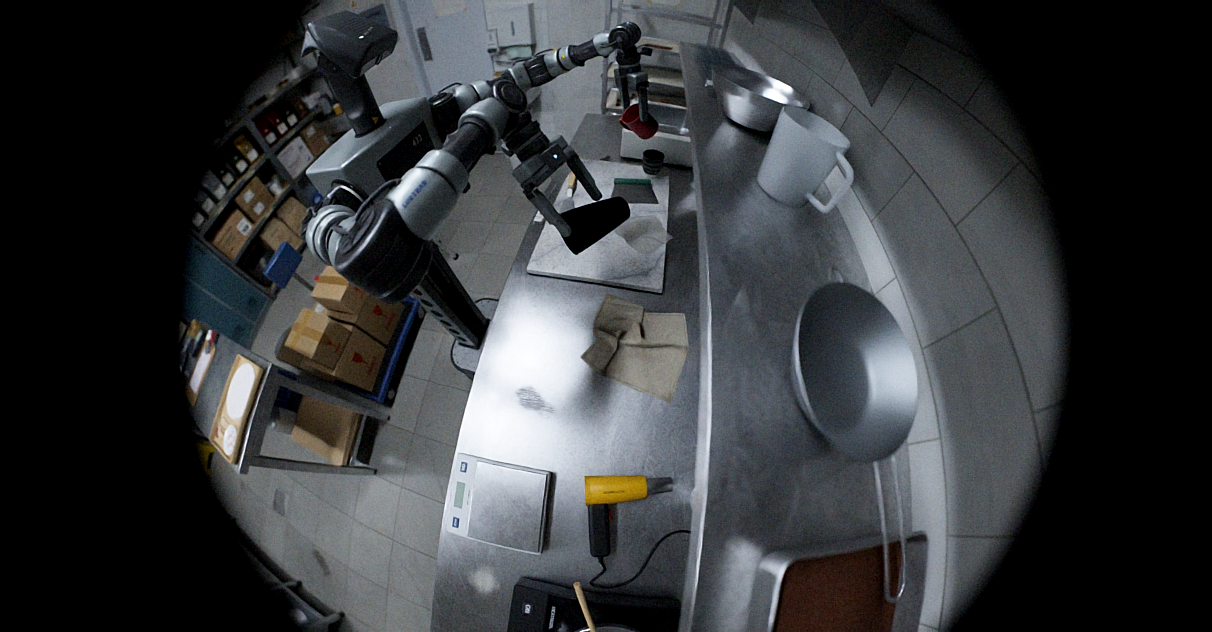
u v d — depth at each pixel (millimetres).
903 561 120
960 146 152
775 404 225
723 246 303
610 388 681
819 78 396
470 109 313
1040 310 87
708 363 240
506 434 605
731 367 238
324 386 1337
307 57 1124
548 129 2250
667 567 494
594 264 816
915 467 193
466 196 2226
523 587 406
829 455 204
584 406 655
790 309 272
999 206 121
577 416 643
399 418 1349
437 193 269
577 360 706
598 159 1111
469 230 2036
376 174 398
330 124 1574
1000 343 125
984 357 141
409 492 1168
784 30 496
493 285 1820
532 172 416
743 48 813
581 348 721
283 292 1607
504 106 346
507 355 694
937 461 169
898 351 207
